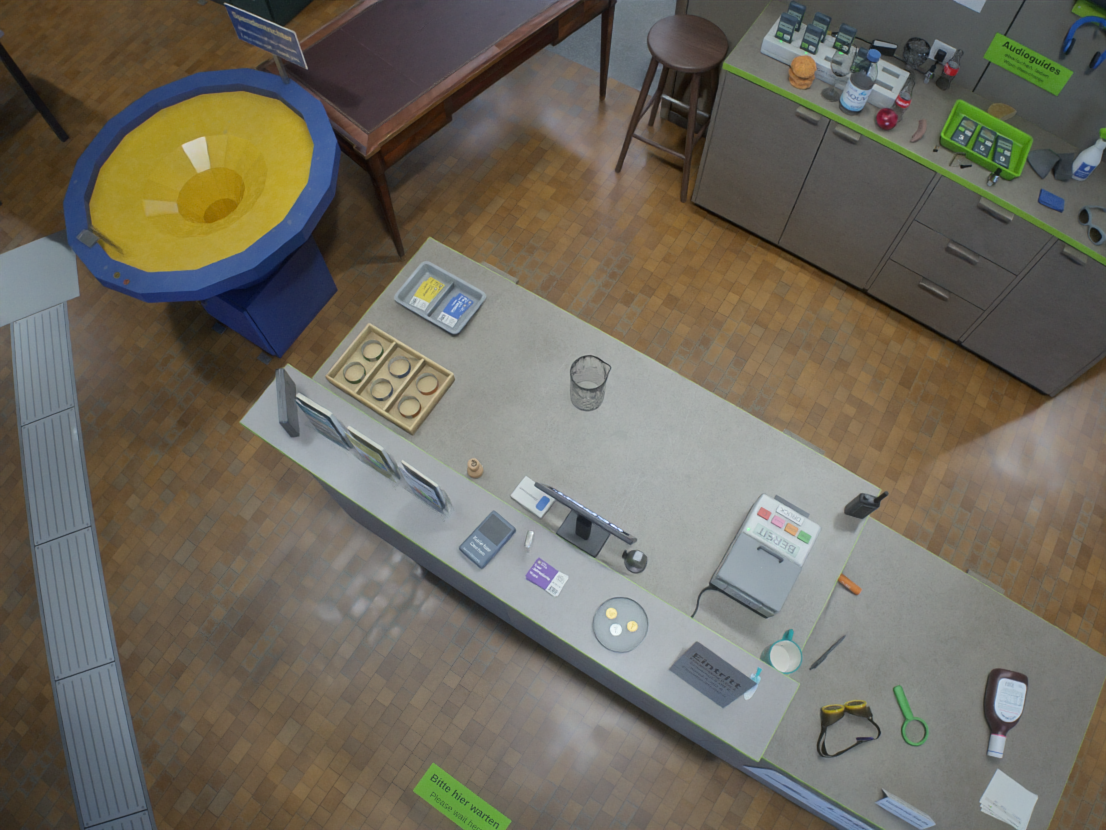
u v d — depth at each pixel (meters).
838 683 2.009
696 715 1.671
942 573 2.118
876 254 3.053
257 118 2.718
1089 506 2.953
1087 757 2.564
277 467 3.082
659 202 3.564
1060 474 3.011
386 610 2.855
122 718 2.694
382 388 2.159
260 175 2.657
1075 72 2.348
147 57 4.048
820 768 1.924
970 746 1.927
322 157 2.561
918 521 2.950
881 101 2.592
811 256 3.299
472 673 2.762
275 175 2.622
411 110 2.820
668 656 1.723
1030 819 1.841
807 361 3.232
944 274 2.911
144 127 2.705
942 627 2.058
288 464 3.087
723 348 3.261
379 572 2.912
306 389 1.998
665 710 2.272
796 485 2.034
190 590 2.888
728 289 3.375
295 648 2.802
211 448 3.118
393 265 3.449
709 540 1.981
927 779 1.900
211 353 3.292
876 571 2.126
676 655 1.724
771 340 3.273
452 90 2.856
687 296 3.363
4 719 2.684
